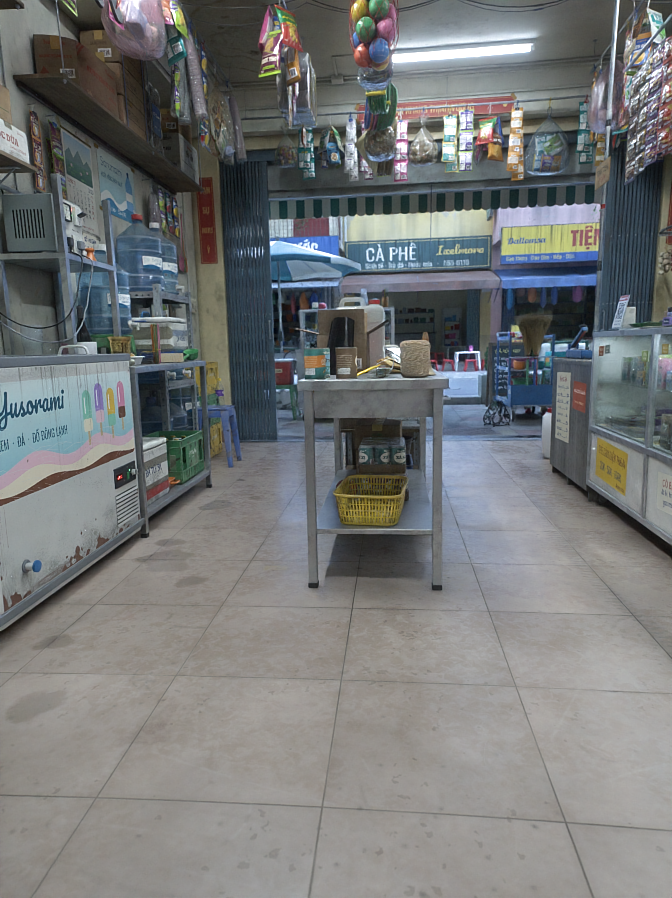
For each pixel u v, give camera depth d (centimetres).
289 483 399.8
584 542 271.7
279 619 201.3
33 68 312.1
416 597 216.3
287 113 398.6
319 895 101.7
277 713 150.4
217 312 562.0
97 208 374.3
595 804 120.1
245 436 583.3
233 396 578.2
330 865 107.2
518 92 498.7
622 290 531.0
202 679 166.5
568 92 495.4
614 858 108.1
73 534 226.3
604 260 528.3
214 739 141.3
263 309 562.3
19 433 194.4
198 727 145.8
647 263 528.4
